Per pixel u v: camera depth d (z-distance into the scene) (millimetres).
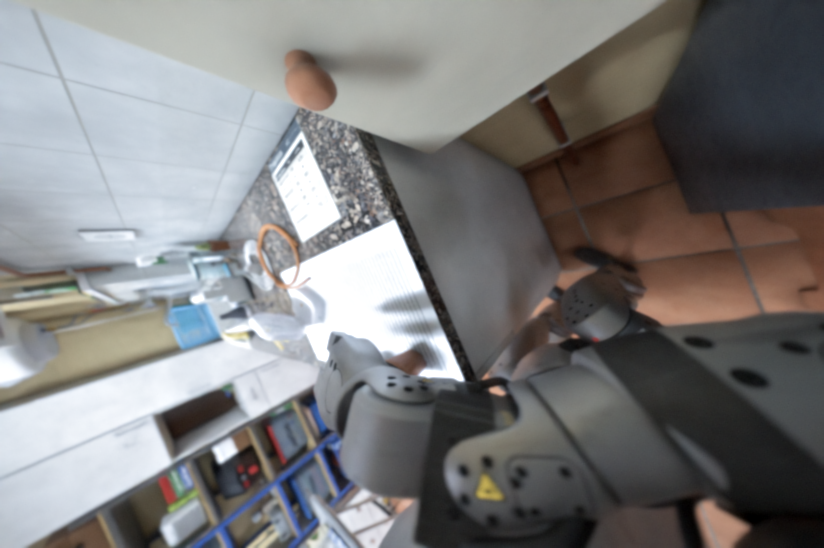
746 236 638
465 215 438
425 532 87
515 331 448
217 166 419
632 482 78
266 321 466
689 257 714
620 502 79
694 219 687
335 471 2710
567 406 94
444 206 390
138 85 249
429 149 334
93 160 336
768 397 74
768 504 68
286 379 2302
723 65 327
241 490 1879
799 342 81
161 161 372
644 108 630
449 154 470
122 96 257
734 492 69
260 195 508
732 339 90
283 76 170
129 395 1617
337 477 2724
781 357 80
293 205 426
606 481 79
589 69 415
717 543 875
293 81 151
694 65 389
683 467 76
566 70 403
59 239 546
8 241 500
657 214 731
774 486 65
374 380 138
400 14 148
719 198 486
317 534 1026
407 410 108
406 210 311
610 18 189
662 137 655
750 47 275
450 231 379
